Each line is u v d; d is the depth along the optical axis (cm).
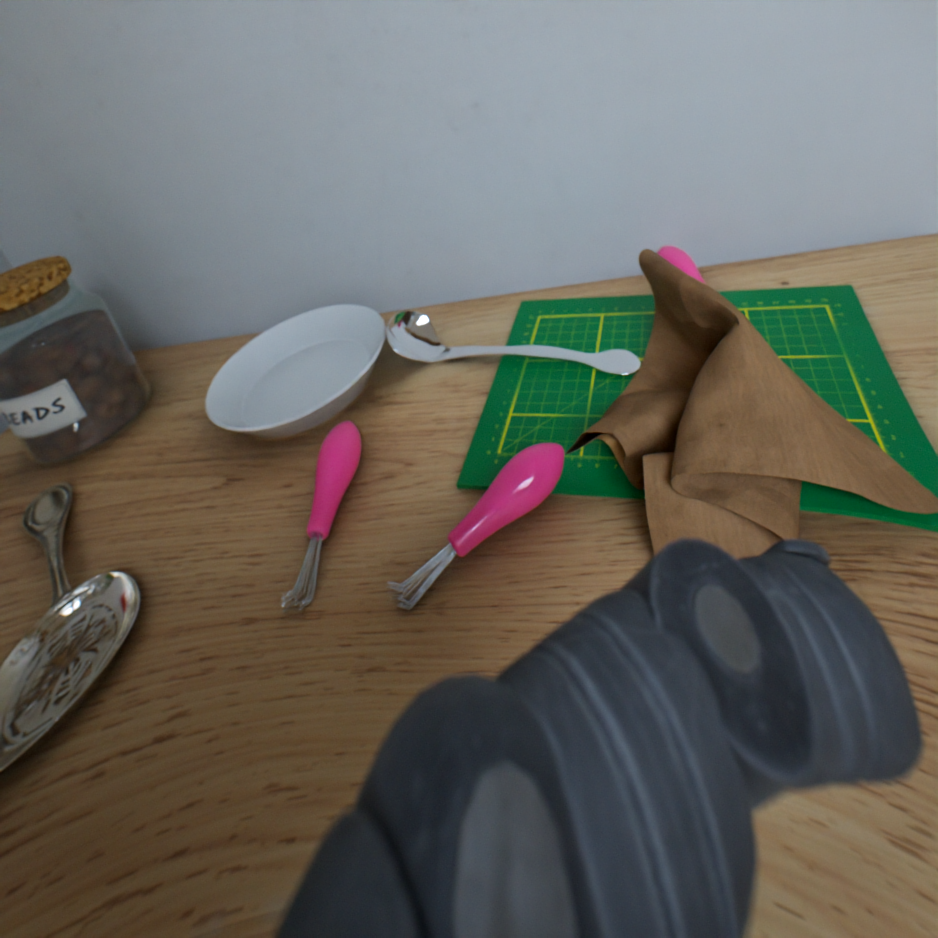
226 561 35.1
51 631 35.1
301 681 28.4
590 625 9.2
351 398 44.3
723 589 9.9
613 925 7.3
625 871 7.5
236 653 30.4
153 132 54.4
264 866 24.7
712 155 48.1
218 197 55.9
